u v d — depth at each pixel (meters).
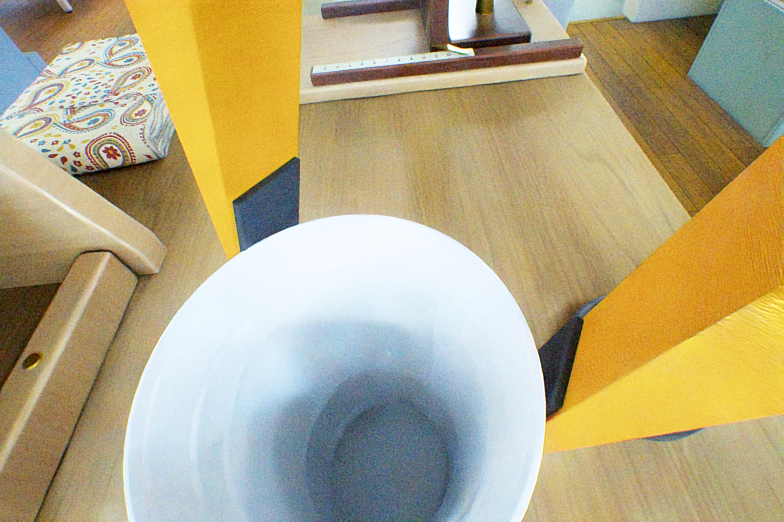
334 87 0.327
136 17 0.064
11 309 0.225
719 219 0.055
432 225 0.240
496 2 0.369
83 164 0.285
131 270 0.228
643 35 1.927
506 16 0.349
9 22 2.774
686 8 1.976
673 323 0.052
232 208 0.089
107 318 0.203
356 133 0.306
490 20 0.346
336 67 0.322
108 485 0.164
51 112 0.308
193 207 0.267
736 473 0.149
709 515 0.142
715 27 1.510
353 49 0.366
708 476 0.149
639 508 0.145
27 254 0.211
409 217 0.245
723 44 1.482
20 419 0.156
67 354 0.178
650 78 1.687
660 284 0.061
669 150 1.393
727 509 0.142
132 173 0.297
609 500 0.147
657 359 0.051
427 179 0.266
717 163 1.334
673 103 1.563
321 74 0.320
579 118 0.295
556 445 0.077
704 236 0.056
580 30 2.012
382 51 0.359
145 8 0.061
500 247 0.225
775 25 1.276
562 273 0.211
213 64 0.065
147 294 0.224
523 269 0.214
